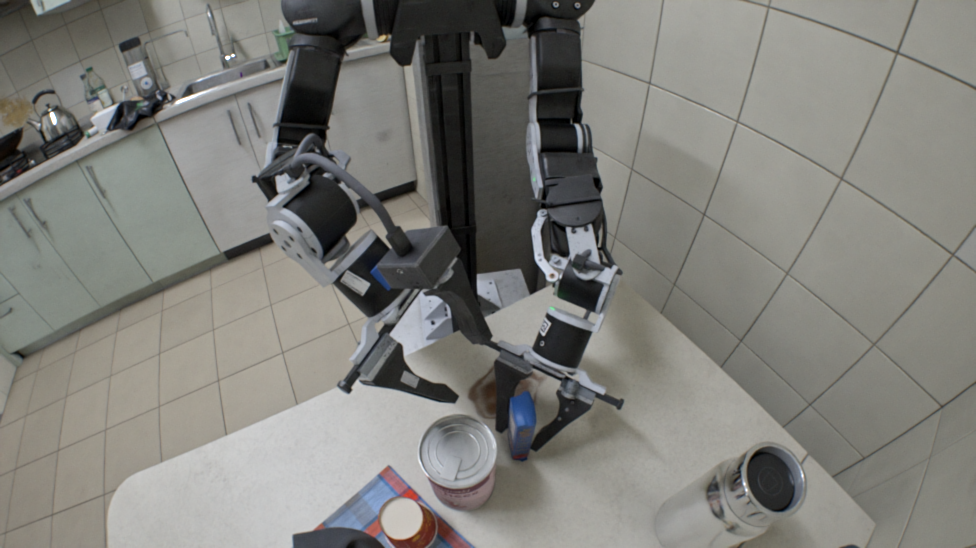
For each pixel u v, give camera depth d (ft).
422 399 1.635
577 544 1.167
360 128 5.848
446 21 1.369
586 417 1.541
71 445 3.406
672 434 1.446
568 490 1.320
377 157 6.334
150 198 4.541
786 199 1.692
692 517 0.927
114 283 4.813
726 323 2.358
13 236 3.394
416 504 1.136
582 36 2.489
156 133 4.115
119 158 3.962
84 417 3.738
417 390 1.024
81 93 4.220
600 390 1.279
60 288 4.230
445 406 1.608
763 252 1.935
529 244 4.146
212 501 1.248
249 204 5.558
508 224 3.817
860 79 1.110
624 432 1.477
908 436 1.231
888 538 0.837
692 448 1.389
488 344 1.466
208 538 1.133
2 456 3.044
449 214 2.177
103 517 2.845
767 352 2.103
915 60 0.866
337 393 1.656
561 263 1.325
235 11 5.025
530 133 1.630
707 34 1.694
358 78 5.317
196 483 1.295
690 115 2.039
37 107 3.827
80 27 3.653
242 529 1.181
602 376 1.682
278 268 5.890
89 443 3.478
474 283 2.556
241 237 5.796
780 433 1.370
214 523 1.182
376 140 6.129
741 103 1.714
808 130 1.440
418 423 1.552
